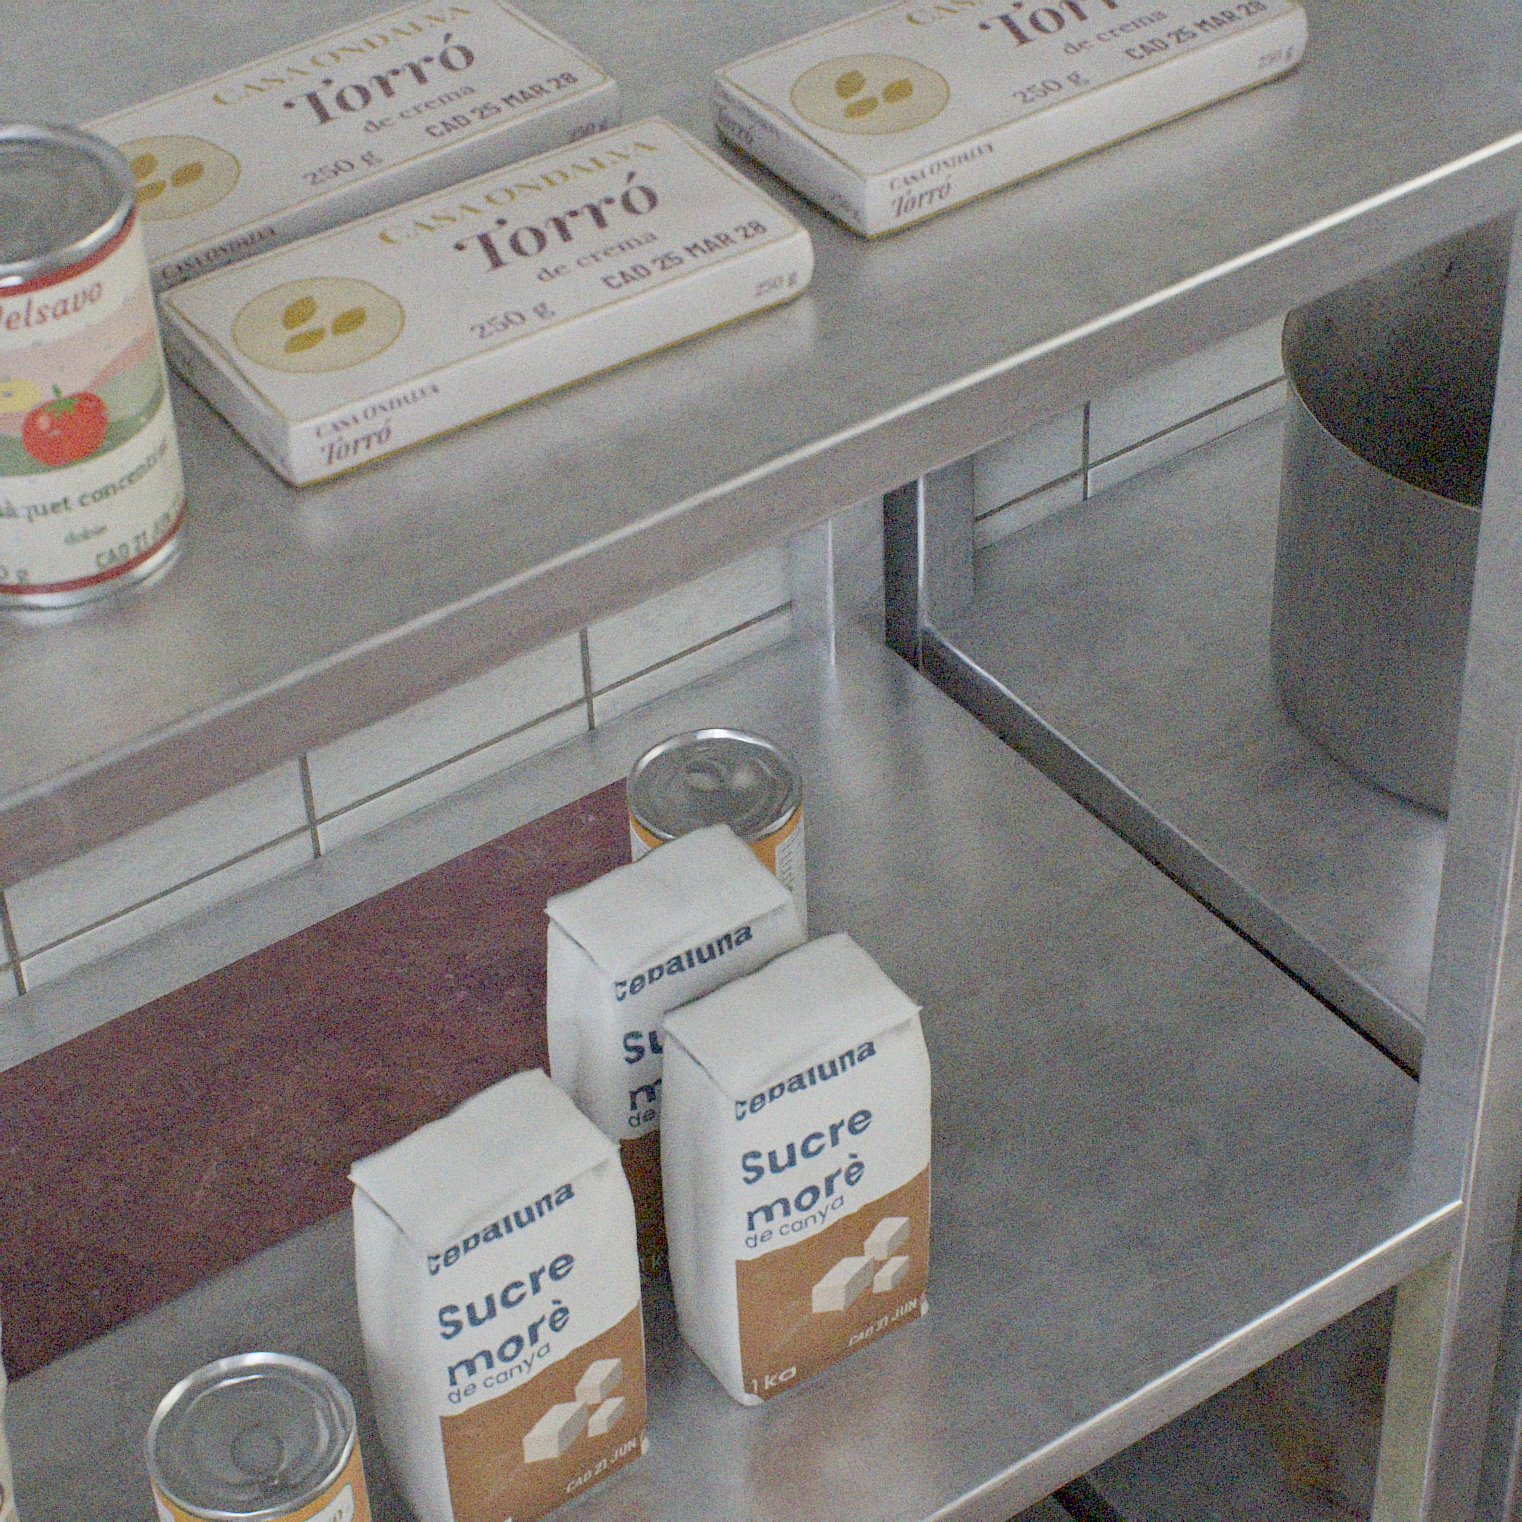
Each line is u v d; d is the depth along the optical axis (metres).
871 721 1.773
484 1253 1.312
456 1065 1.600
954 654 1.815
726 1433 1.443
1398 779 1.706
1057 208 1.151
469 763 1.750
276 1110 1.584
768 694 1.792
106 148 0.988
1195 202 1.151
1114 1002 1.619
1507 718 1.364
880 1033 1.377
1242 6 1.201
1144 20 1.196
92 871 1.645
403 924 1.671
